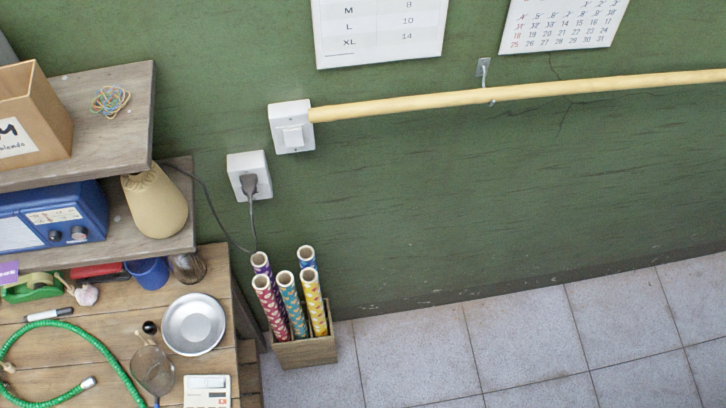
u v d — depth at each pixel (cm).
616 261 210.7
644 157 146.4
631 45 107.3
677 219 187.2
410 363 205.0
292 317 162.4
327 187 133.4
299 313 161.3
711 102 128.9
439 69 105.6
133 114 85.0
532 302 216.9
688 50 110.9
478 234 168.5
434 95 102.9
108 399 124.3
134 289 137.7
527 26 97.8
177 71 94.4
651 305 216.6
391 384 201.2
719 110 132.5
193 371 128.6
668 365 204.9
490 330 211.4
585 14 97.1
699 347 208.2
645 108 126.9
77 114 84.9
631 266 219.2
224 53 93.1
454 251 175.8
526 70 109.5
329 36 92.9
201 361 129.8
